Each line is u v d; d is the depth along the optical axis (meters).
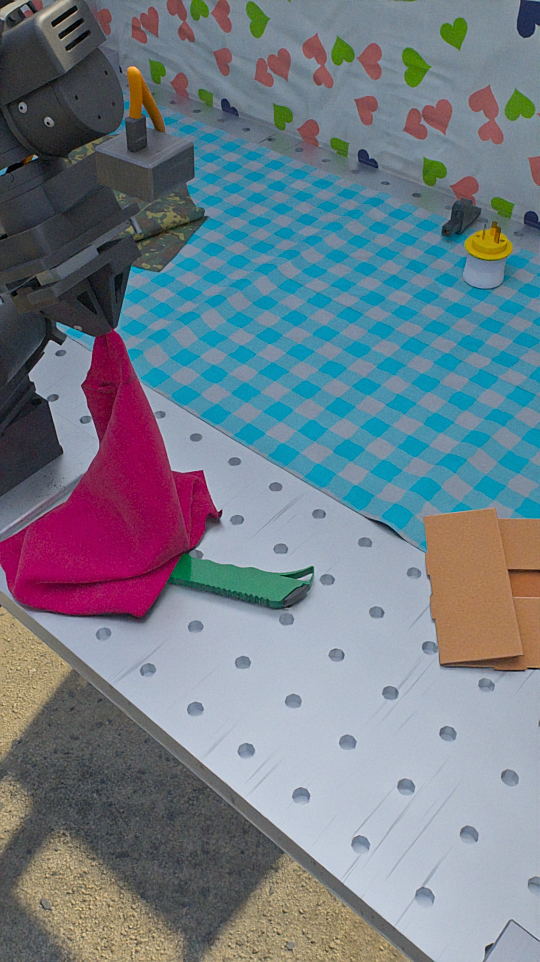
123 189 0.508
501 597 0.703
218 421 0.873
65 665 1.565
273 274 1.039
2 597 0.749
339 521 0.782
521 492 0.801
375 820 0.597
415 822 0.595
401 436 0.854
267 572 0.728
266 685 0.670
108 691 0.692
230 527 0.779
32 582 0.714
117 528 0.732
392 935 0.565
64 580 0.714
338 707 0.656
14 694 1.527
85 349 0.957
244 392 0.903
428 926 0.550
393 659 0.683
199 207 1.126
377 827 0.594
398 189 1.187
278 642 0.696
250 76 1.287
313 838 0.589
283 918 1.269
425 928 0.549
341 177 1.212
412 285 1.030
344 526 0.778
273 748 0.634
